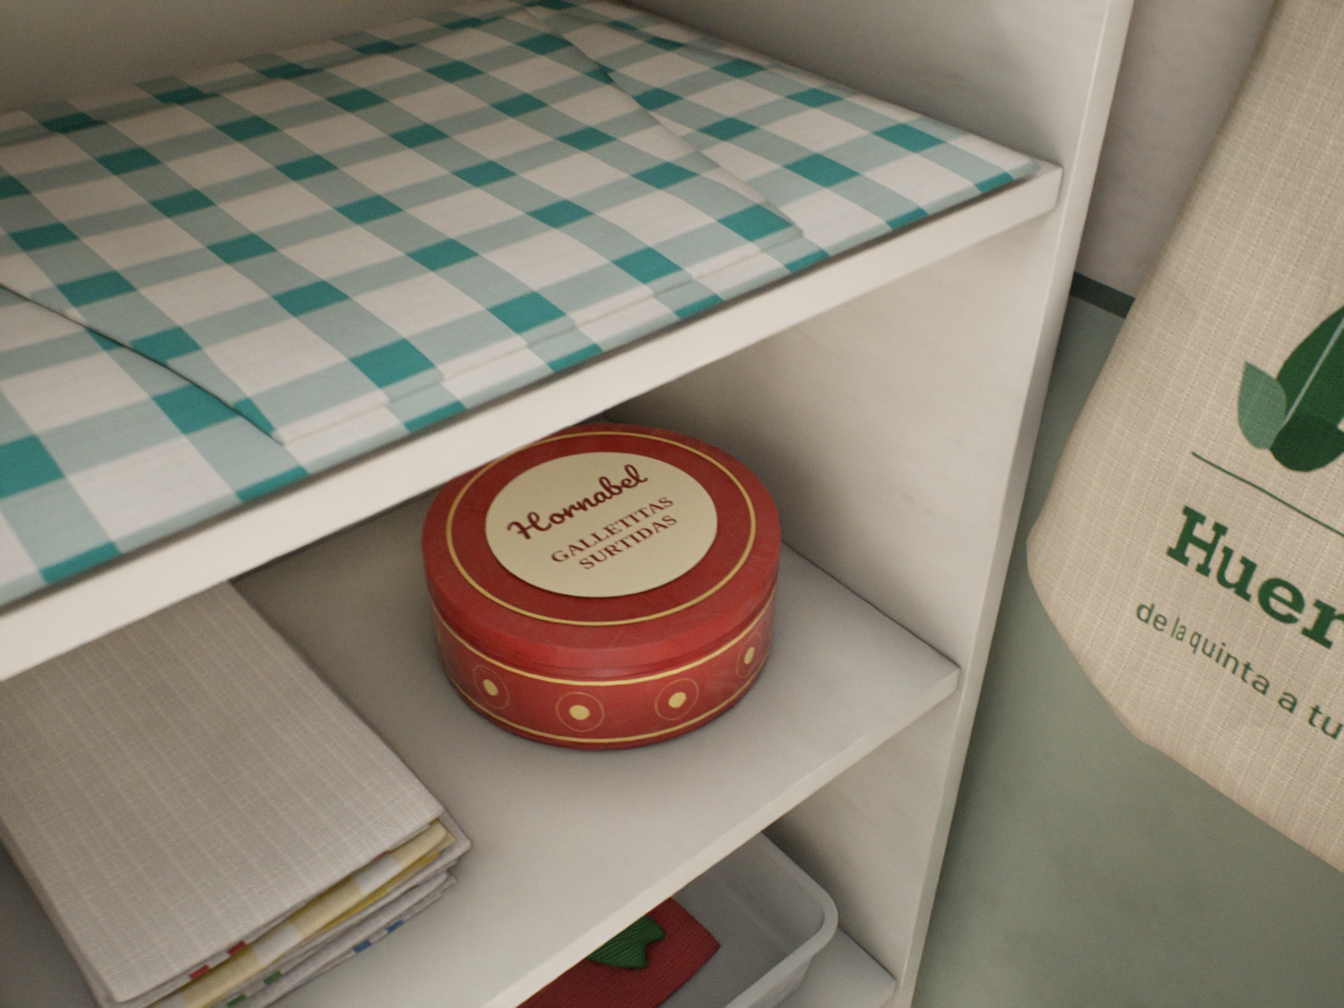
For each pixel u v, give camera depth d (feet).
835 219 1.501
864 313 2.120
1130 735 2.243
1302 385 1.459
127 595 1.064
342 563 2.510
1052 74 1.663
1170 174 1.755
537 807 2.037
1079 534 1.767
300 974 1.769
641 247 1.416
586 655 1.975
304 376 1.202
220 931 1.661
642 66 1.893
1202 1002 2.375
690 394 2.618
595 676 2.007
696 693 2.095
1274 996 2.225
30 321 1.298
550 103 1.766
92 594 1.042
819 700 2.224
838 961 2.953
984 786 2.626
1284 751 1.614
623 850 1.972
